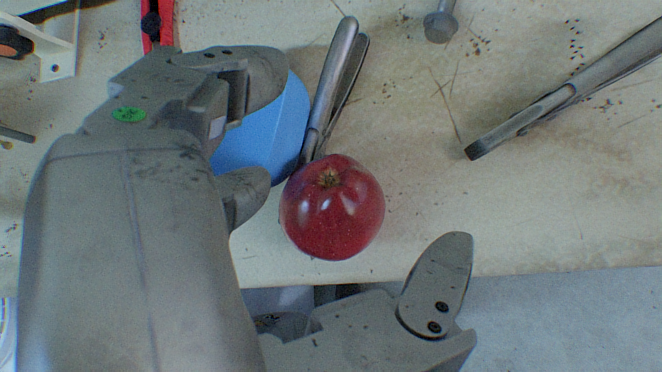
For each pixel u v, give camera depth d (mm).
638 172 288
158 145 94
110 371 63
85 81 445
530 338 1097
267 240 358
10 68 482
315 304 1271
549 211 301
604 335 1051
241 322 77
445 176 325
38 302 66
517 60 323
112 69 436
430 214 324
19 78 475
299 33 380
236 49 159
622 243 285
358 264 333
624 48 266
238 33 399
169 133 98
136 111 107
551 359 1076
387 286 1221
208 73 141
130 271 71
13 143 461
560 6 320
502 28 330
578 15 316
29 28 407
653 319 1027
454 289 121
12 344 960
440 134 331
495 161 316
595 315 1063
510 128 299
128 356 65
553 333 1084
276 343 100
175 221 80
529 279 1120
